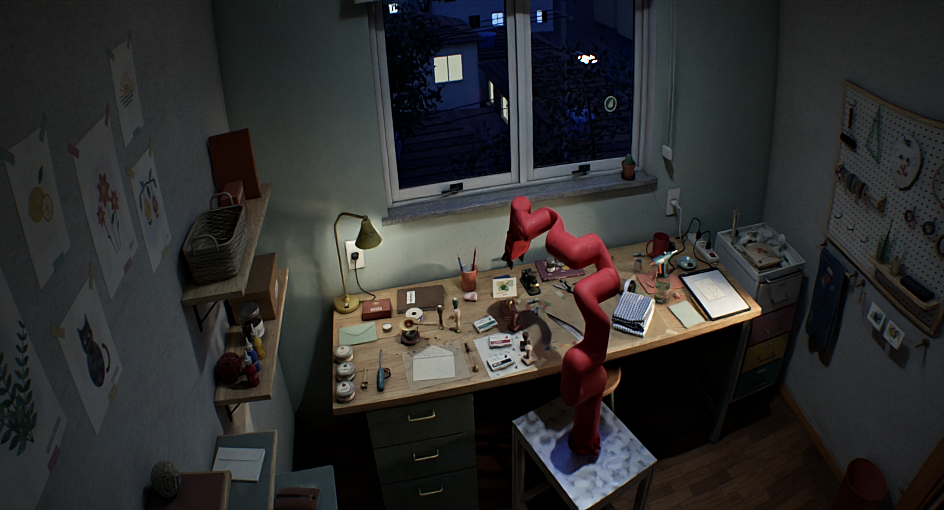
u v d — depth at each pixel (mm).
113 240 1004
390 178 2447
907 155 1545
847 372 2085
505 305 2331
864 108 1782
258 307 1849
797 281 2349
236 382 1620
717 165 2626
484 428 2851
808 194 2360
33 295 645
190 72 1632
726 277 2391
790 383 2627
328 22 2037
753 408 2688
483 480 2574
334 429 2845
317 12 2011
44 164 705
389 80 2279
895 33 1544
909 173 1546
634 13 2331
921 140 1489
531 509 2408
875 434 1840
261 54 2032
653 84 2400
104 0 936
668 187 2623
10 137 597
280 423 2425
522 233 1948
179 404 1273
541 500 2444
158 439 1094
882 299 1808
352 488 2574
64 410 692
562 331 2203
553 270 2518
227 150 1810
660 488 2394
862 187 1804
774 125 2583
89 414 783
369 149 2282
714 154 2595
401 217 2406
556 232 1821
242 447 1481
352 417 2846
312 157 2249
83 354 803
